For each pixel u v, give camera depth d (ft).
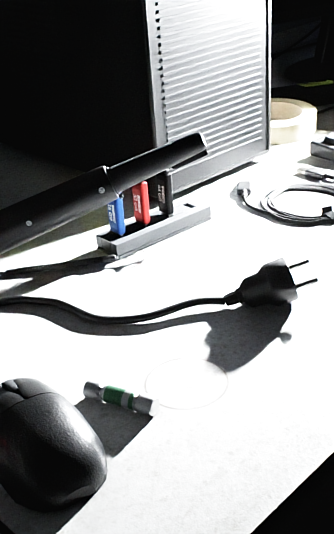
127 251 2.212
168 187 2.271
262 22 2.585
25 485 1.326
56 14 2.531
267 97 2.735
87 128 2.655
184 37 2.347
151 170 2.052
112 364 1.728
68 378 1.691
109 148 2.601
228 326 1.838
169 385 1.641
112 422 1.543
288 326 1.819
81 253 2.257
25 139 3.016
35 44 2.691
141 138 2.444
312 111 3.099
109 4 2.305
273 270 1.855
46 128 2.863
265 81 2.698
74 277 2.123
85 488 1.345
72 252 2.268
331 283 1.990
